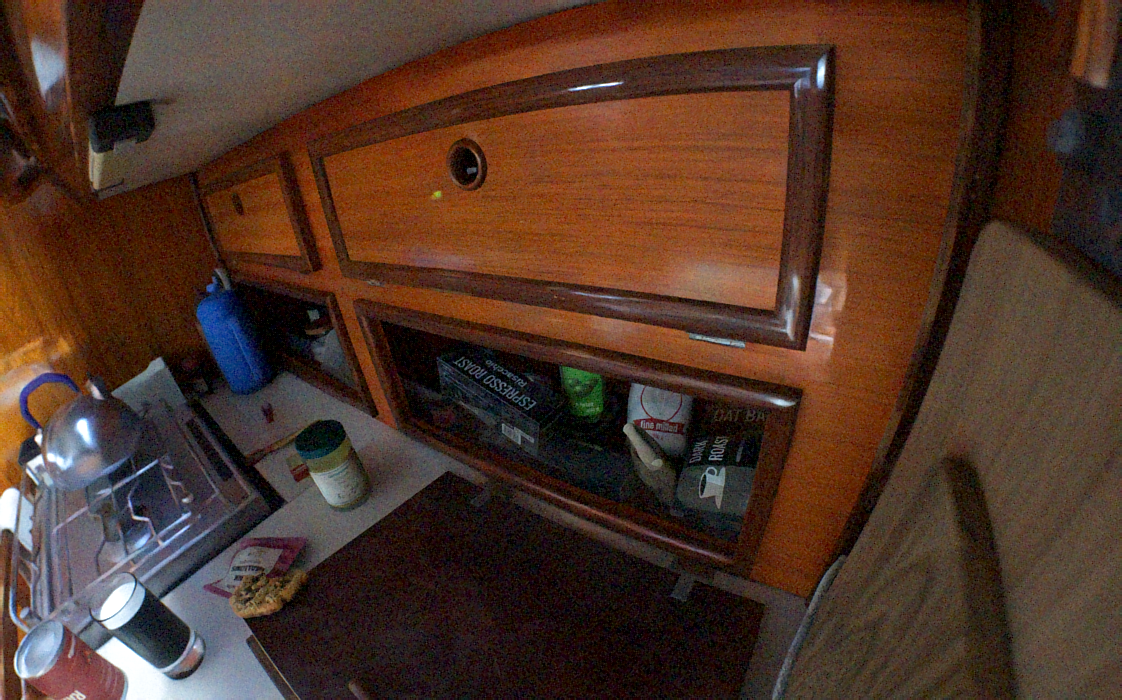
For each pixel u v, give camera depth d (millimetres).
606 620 358
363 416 736
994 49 125
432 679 301
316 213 526
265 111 394
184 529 435
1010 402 86
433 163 350
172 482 472
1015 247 93
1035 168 114
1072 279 64
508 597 386
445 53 305
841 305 238
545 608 374
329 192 458
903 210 195
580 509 470
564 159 283
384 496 556
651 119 239
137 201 702
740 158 222
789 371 277
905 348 225
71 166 326
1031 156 117
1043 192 109
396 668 307
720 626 341
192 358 818
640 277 295
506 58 281
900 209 196
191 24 132
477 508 509
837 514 303
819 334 254
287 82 298
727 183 233
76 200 584
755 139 213
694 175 241
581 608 372
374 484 578
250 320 830
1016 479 75
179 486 540
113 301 694
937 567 84
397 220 413
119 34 107
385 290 508
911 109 170
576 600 382
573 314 361
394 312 494
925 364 208
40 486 492
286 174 503
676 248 270
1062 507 54
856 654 116
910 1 145
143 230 728
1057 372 66
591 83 240
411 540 456
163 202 754
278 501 1002
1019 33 112
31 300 537
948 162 171
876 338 233
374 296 530
